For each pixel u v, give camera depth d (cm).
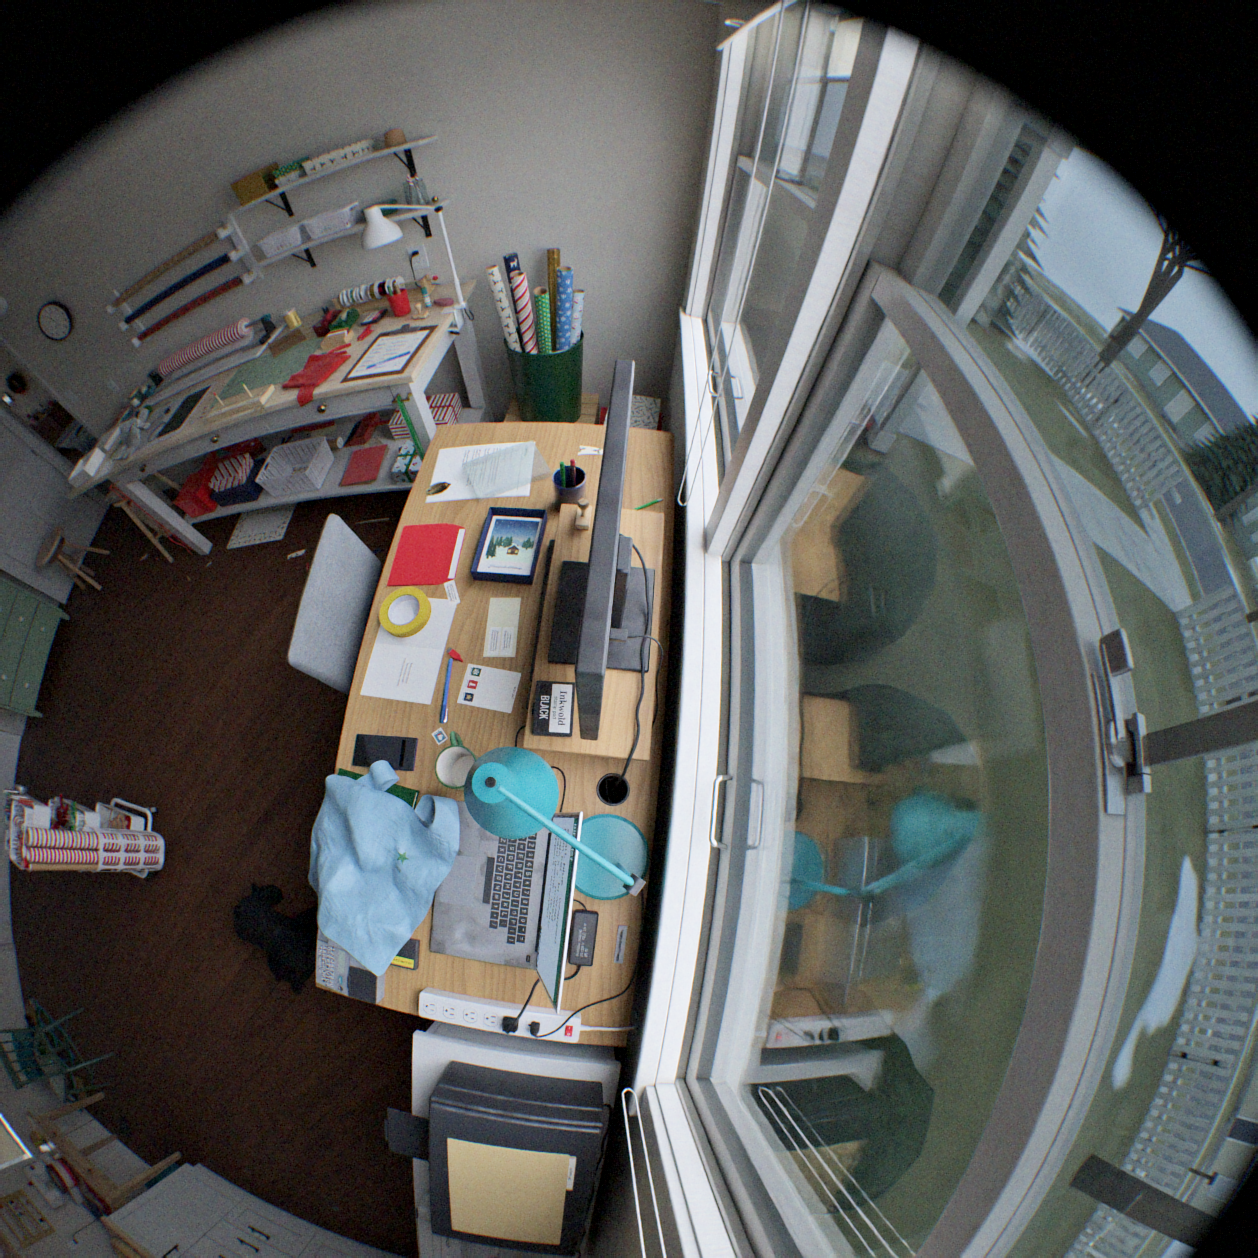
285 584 184.4
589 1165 61.5
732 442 78.4
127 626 187.0
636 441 106.5
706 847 70.3
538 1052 87.5
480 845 87.9
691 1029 65.1
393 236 67.9
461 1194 59.6
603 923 86.1
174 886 159.9
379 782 86.9
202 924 156.8
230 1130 136.1
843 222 16.0
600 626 43.9
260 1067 144.7
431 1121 63.5
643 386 163.7
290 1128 138.7
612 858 86.0
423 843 86.8
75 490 104.2
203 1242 72.5
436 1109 64.0
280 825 164.4
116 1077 136.5
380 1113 142.2
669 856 70.3
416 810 88.4
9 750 165.4
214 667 178.3
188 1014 148.3
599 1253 67.7
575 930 83.1
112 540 203.8
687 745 73.2
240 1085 142.2
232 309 94.8
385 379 96.2
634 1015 98.7
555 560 89.4
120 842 128.4
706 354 91.9
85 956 151.3
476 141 45.9
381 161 47.1
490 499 103.6
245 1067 144.3
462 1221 58.0
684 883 69.5
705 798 71.6
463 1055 83.2
